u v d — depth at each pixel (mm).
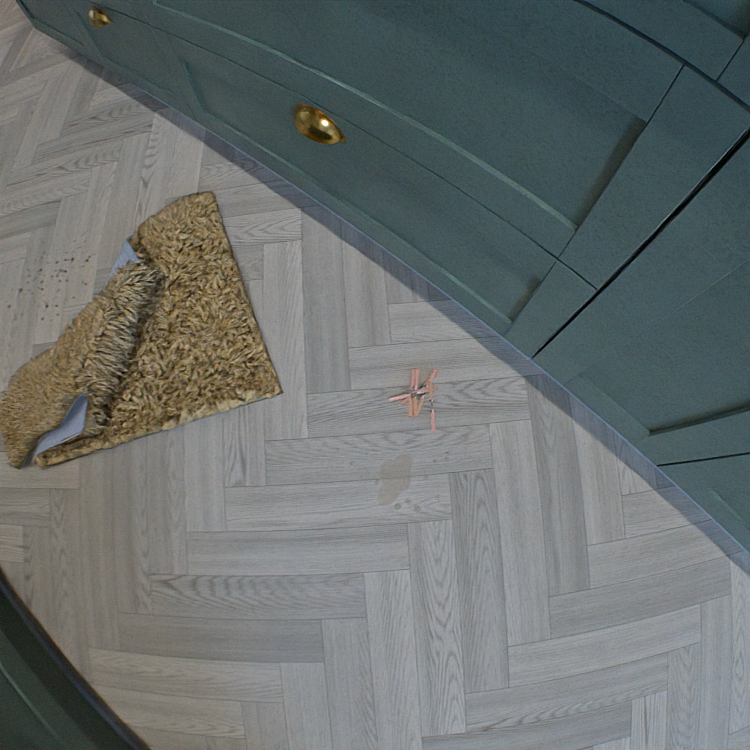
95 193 1084
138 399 897
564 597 793
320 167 743
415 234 713
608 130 316
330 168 722
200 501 873
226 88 713
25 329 993
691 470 616
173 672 785
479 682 761
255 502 869
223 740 745
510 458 868
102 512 874
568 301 544
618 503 832
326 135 590
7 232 1079
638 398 604
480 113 403
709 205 288
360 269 981
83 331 889
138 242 980
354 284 972
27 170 1136
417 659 780
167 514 869
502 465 865
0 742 468
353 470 877
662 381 528
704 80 216
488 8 286
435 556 829
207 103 822
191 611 818
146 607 821
